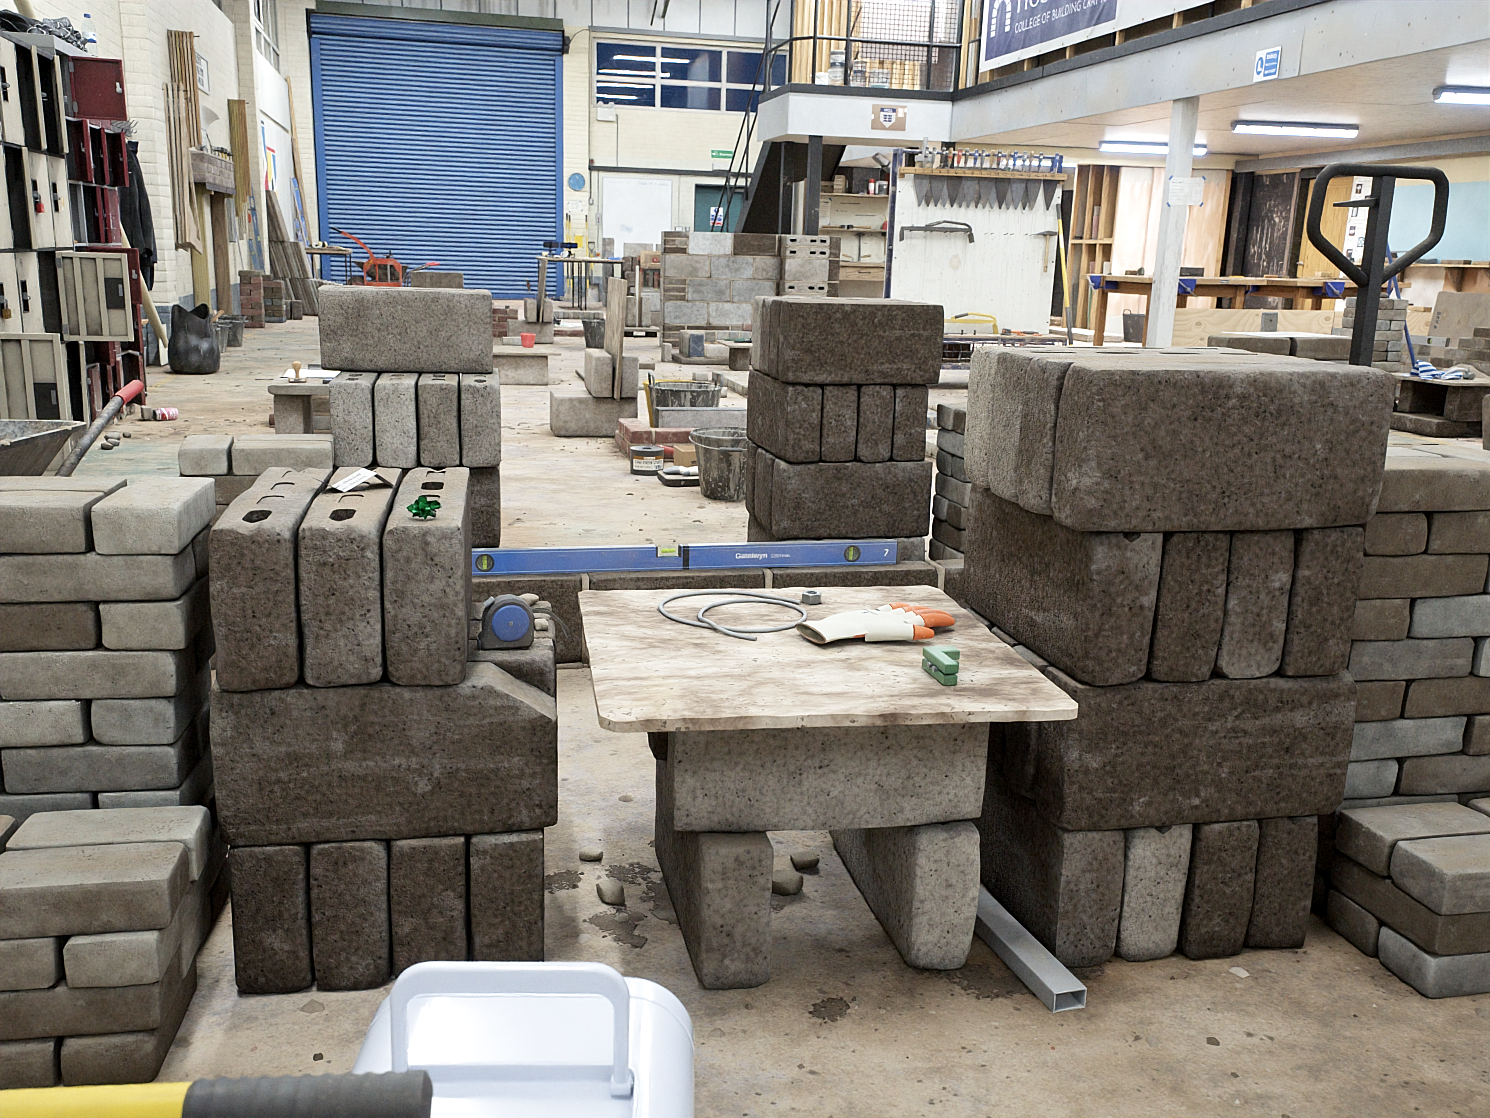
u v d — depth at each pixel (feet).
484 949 5.885
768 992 5.917
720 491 17.313
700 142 73.444
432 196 70.751
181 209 33.844
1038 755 6.205
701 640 6.156
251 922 5.685
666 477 18.243
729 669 5.745
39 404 15.932
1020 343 32.185
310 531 5.332
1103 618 5.754
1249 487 5.729
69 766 5.724
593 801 7.868
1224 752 6.068
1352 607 6.015
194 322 29.845
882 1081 5.317
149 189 31.101
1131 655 5.828
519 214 71.945
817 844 7.393
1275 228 51.385
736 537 15.139
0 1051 5.066
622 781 8.172
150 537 5.546
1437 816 6.493
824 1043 5.555
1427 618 6.429
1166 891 6.212
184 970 5.500
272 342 39.618
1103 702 5.869
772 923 6.517
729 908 5.803
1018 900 6.530
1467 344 29.052
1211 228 53.373
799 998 5.878
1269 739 6.103
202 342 30.029
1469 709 6.636
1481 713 6.677
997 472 6.394
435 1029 3.327
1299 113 37.554
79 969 5.017
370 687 5.553
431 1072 3.190
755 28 72.666
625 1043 3.117
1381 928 6.328
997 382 6.370
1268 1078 5.437
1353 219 47.012
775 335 11.769
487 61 69.828
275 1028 5.556
